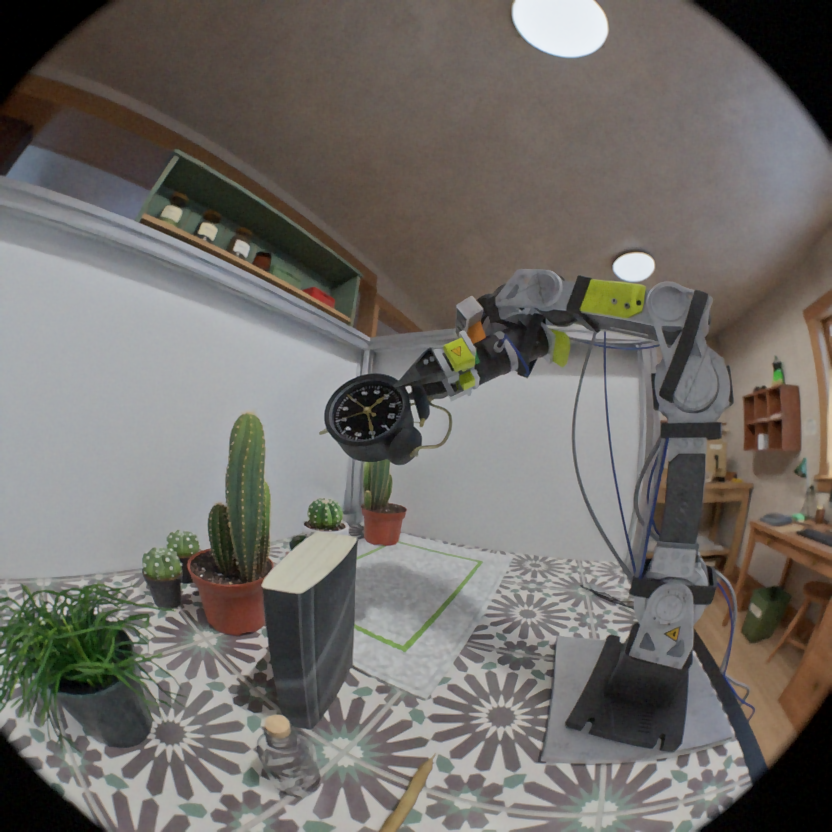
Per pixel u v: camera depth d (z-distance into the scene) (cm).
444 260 186.2
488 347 33.0
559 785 6.7
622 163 69.0
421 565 56.3
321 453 75.7
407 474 80.8
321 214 140.8
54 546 18.3
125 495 31.7
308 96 60.5
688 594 12.8
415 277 214.2
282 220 97.3
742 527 114.7
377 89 60.0
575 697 16.5
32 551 14.3
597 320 26.3
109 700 5.2
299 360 67.4
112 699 5.5
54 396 20.8
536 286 29.5
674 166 54.2
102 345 27.6
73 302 21.6
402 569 53.8
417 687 21.9
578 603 37.4
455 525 72.7
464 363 28.6
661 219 89.8
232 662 20.9
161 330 36.9
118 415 31.2
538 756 10.7
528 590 44.6
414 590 45.2
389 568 53.9
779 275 59.6
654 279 143.8
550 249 151.6
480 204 125.1
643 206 87.9
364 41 37.1
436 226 149.5
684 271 120.0
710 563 134.1
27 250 11.1
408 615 37.1
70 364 22.9
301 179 110.5
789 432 68.1
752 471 118.7
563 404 62.9
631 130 49.7
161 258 32.3
